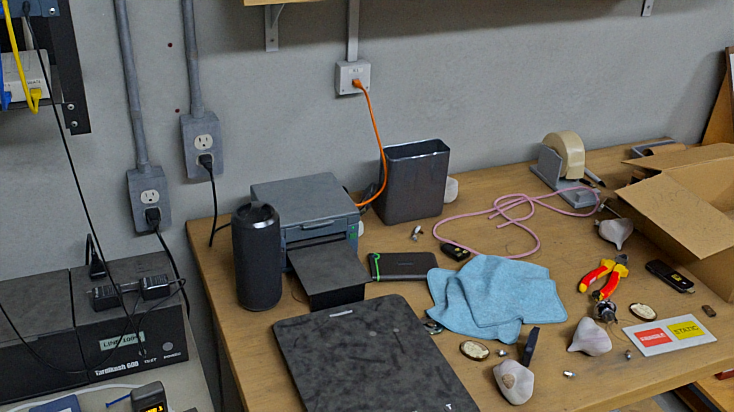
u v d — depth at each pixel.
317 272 1.221
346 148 1.492
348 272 1.226
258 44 1.292
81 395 1.235
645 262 1.383
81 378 1.236
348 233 1.303
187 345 1.352
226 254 1.340
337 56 1.368
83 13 1.145
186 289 1.527
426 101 1.508
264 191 1.327
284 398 1.050
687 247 1.206
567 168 1.553
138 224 1.341
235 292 1.248
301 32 1.312
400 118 1.505
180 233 1.445
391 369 1.078
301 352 1.099
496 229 1.455
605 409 1.094
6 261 1.326
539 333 1.197
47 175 1.268
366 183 1.564
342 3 1.313
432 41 1.433
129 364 1.261
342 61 1.371
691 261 1.353
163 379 1.277
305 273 1.217
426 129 1.548
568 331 1.204
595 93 1.688
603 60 1.641
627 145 1.809
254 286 1.163
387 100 1.468
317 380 1.052
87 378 1.242
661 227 1.255
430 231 1.438
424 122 1.536
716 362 1.159
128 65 1.199
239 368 1.096
